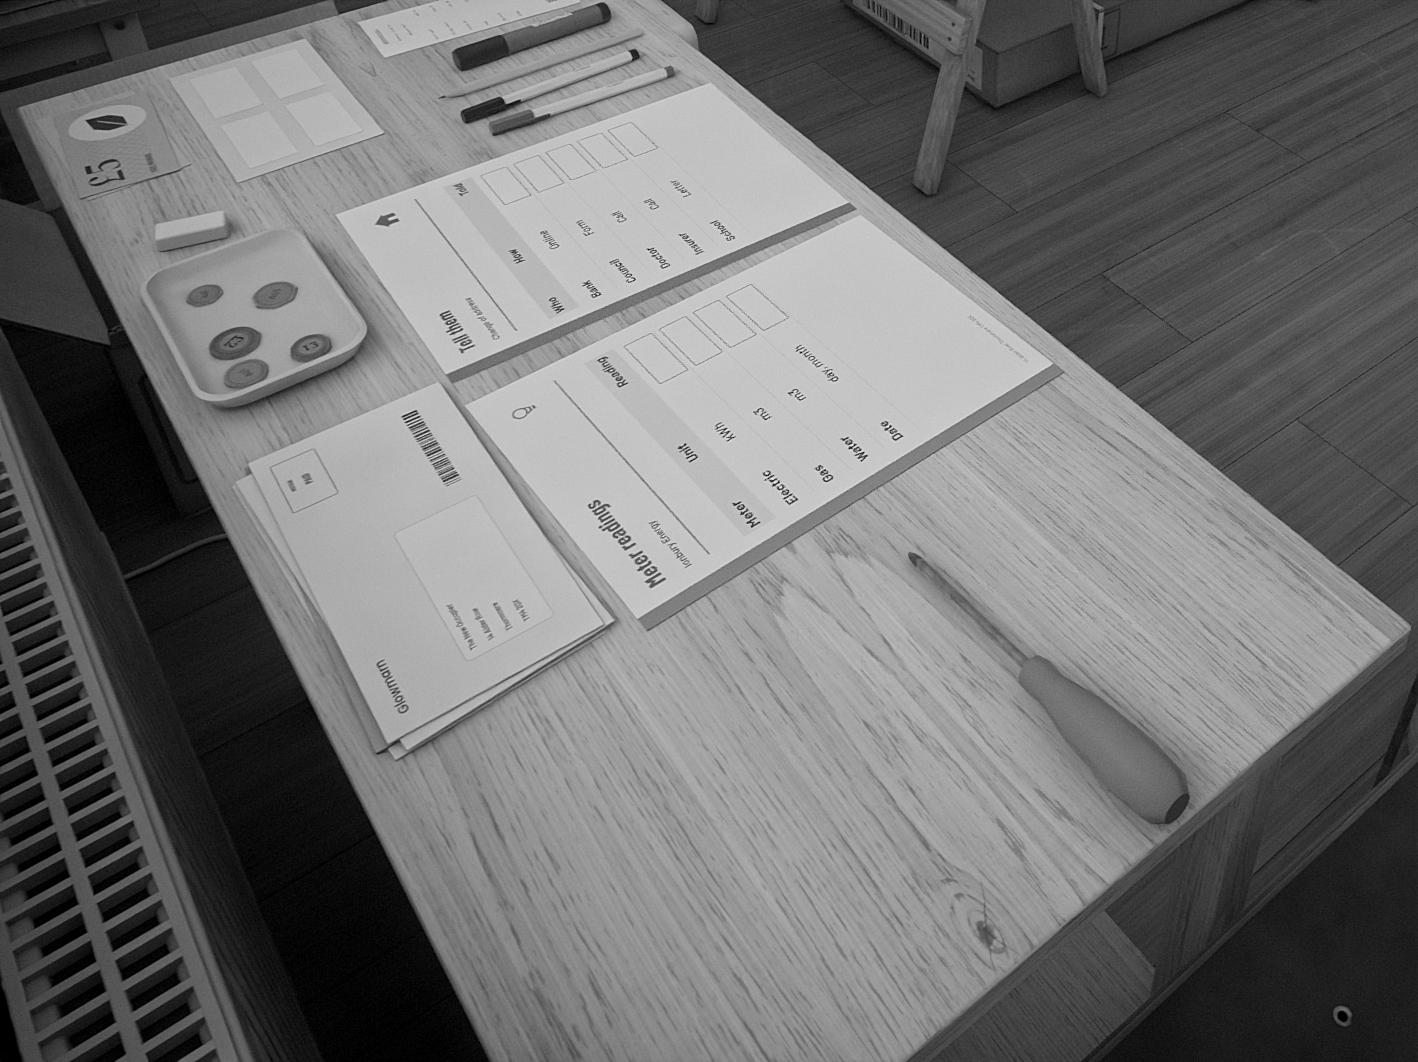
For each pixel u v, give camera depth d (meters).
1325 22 2.791
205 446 0.828
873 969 0.603
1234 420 1.901
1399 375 1.983
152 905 0.606
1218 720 0.705
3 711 0.689
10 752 0.666
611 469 0.823
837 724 0.696
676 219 1.015
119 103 1.110
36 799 0.654
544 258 0.975
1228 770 0.683
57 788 0.646
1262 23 2.779
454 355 0.895
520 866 0.634
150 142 1.069
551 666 0.717
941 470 0.832
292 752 1.469
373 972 1.297
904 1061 0.576
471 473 0.810
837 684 0.714
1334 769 1.493
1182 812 0.654
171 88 1.133
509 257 0.975
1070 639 0.740
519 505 0.792
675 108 1.131
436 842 0.642
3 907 0.606
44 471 0.953
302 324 0.909
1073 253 2.179
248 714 1.503
